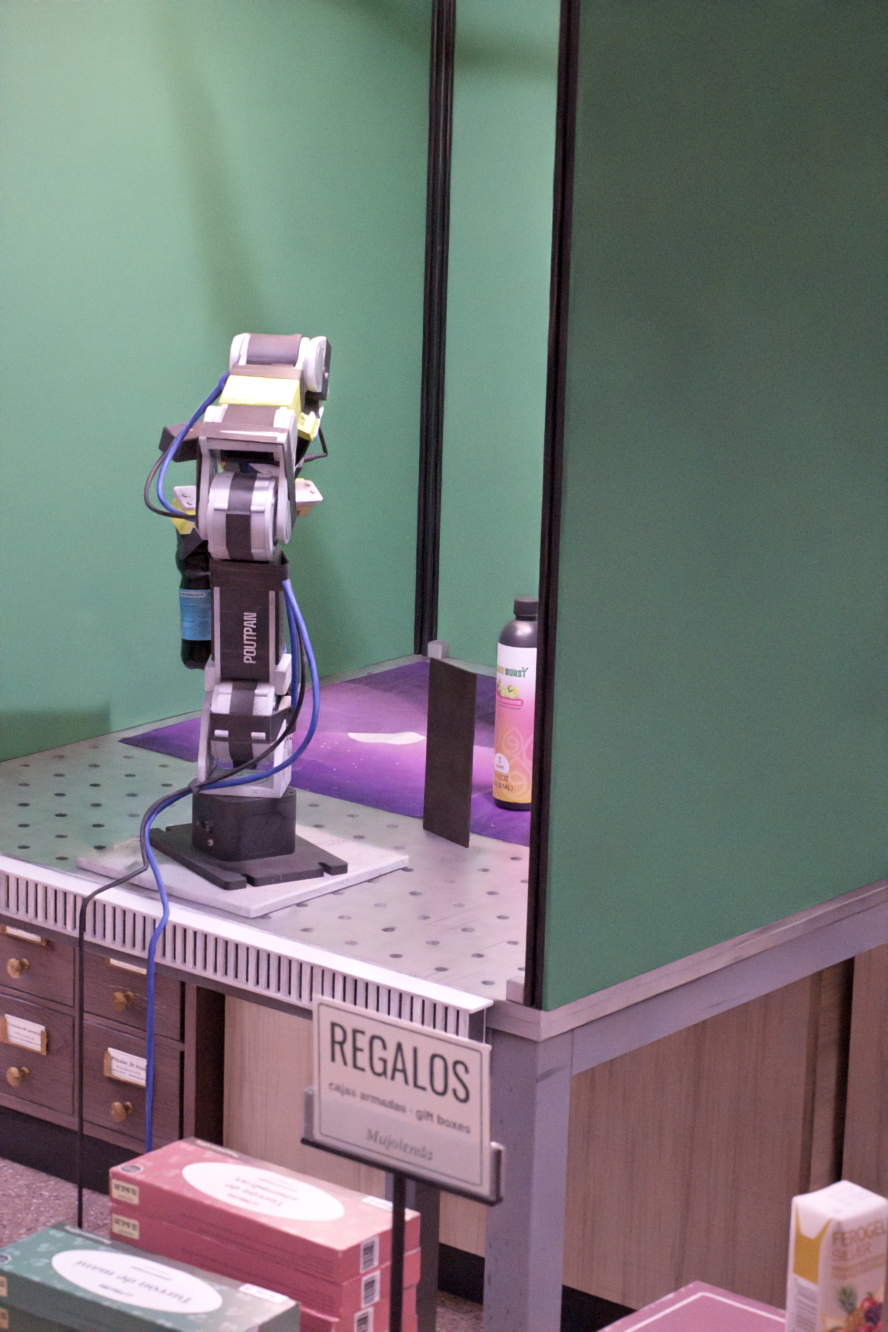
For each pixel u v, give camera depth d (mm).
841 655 3232
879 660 3285
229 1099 4714
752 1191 4196
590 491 2887
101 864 3300
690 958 3135
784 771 3191
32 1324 2092
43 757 3689
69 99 3575
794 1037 4119
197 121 3724
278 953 3114
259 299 3849
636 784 3013
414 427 4094
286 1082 4643
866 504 3219
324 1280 2093
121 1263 2107
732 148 2956
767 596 3119
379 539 4080
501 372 4036
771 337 3051
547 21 3910
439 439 4101
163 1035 4736
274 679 3284
